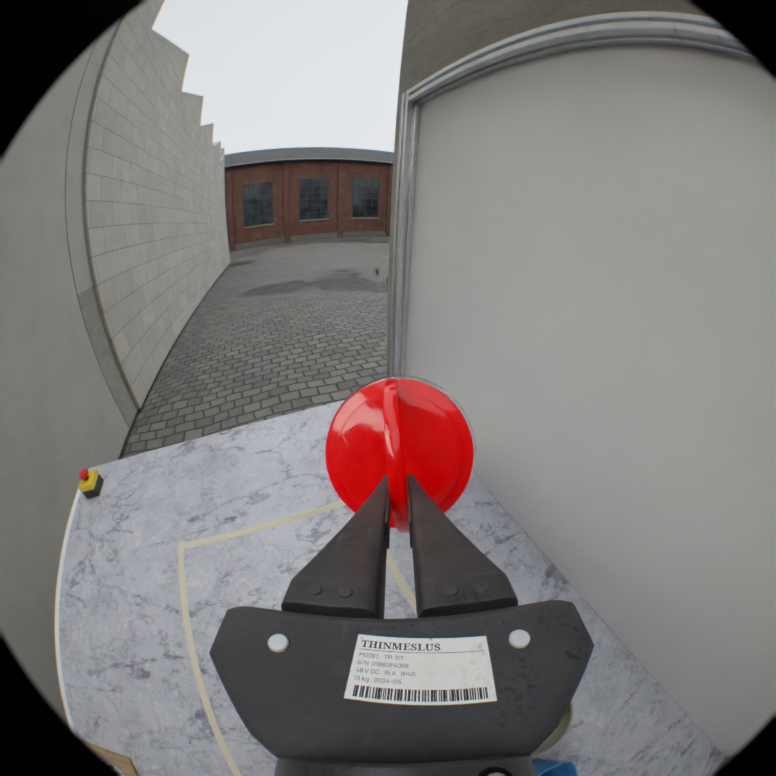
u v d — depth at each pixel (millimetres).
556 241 357
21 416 405
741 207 109
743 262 135
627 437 331
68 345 879
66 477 718
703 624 182
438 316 703
